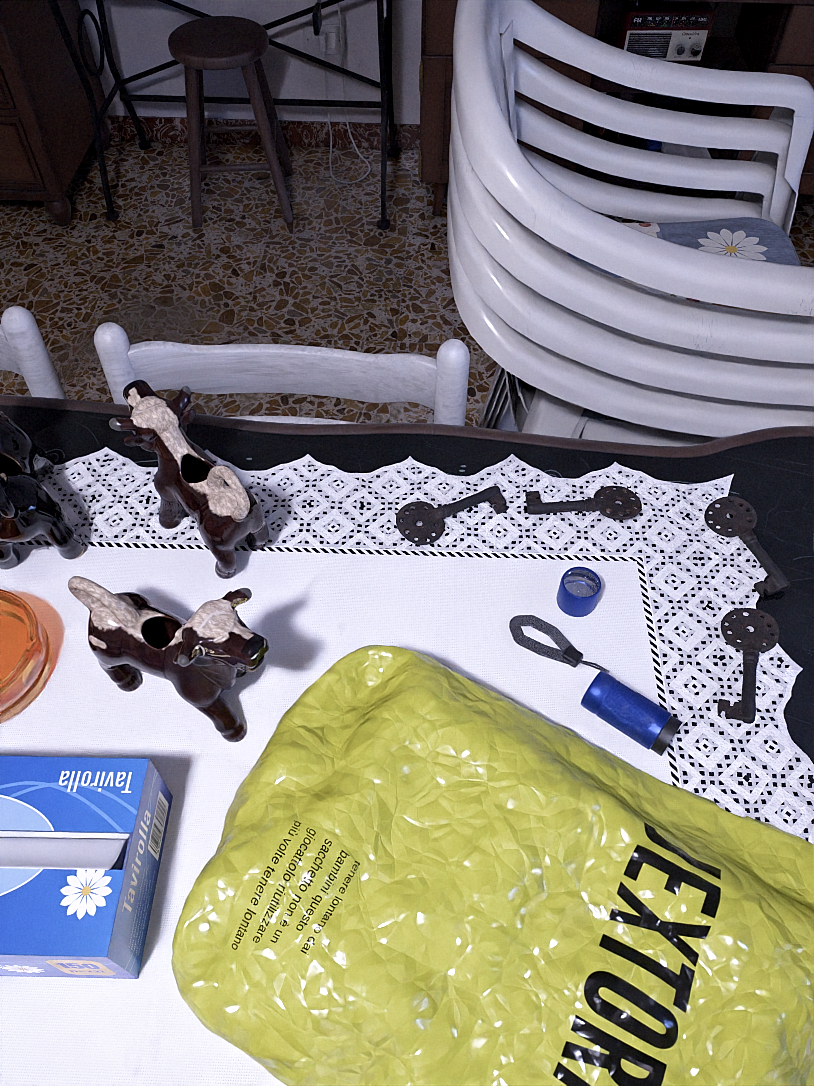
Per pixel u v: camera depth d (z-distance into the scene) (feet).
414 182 8.424
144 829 1.780
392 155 8.688
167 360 3.008
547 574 2.376
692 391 3.301
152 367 3.017
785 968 1.609
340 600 2.322
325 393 3.156
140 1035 1.694
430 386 2.974
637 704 2.020
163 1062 1.667
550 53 3.748
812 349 3.109
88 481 2.577
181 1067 1.662
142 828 1.767
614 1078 1.532
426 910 1.622
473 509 2.521
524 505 2.530
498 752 1.821
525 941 1.644
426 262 7.622
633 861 1.722
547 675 2.184
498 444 2.682
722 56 7.271
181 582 2.356
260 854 1.639
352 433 2.709
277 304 7.253
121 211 8.102
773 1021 1.558
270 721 2.105
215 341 6.959
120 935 1.643
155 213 8.083
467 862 1.680
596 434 3.966
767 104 3.890
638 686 2.166
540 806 1.751
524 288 3.107
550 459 2.644
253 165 7.606
